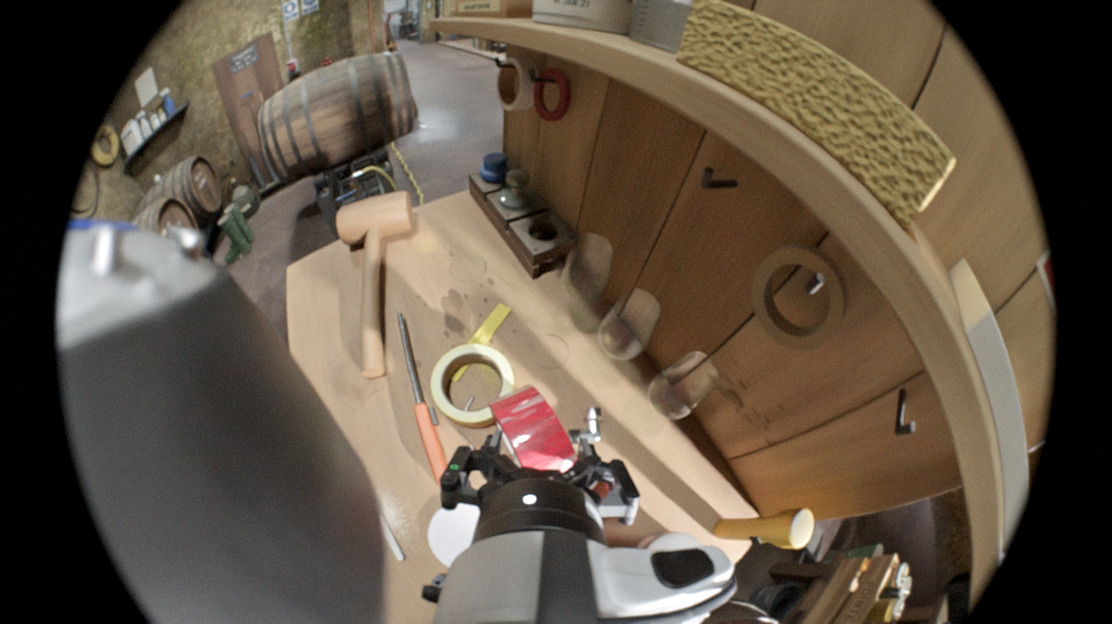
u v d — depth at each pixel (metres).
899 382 0.140
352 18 1.146
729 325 0.306
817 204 0.080
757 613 0.337
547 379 0.427
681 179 0.276
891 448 0.150
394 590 0.253
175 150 0.759
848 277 0.166
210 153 1.111
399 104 1.191
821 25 0.075
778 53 0.069
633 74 0.119
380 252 0.509
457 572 0.093
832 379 0.207
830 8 0.058
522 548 0.098
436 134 2.455
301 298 0.439
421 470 0.342
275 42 0.864
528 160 0.516
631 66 0.116
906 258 0.054
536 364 0.436
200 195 1.060
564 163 0.432
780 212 0.201
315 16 0.918
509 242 0.528
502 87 0.408
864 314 0.161
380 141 1.335
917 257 0.054
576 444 0.374
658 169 0.295
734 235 0.254
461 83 3.469
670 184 0.292
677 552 0.107
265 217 1.735
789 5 0.082
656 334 0.429
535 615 0.060
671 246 0.334
